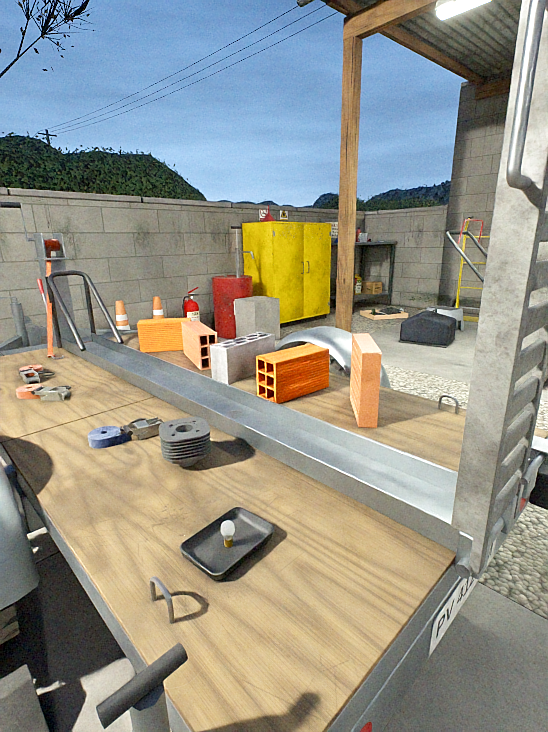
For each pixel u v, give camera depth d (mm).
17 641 954
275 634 518
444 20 3051
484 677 858
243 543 671
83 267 3214
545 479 981
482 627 969
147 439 1039
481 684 845
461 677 859
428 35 3307
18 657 917
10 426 1127
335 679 463
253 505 772
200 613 549
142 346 1851
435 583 592
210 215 3943
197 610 553
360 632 518
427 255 5212
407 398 1276
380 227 5601
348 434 954
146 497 802
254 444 983
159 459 942
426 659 640
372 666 478
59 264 2032
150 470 897
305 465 864
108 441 998
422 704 811
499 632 956
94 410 1226
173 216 3671
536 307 551
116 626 563
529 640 936
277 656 490
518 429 614
